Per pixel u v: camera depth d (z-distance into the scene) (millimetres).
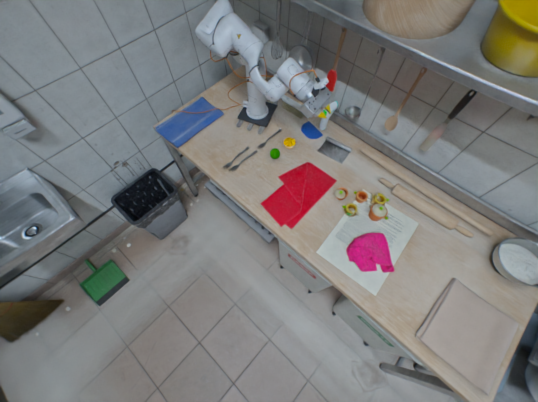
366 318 1293
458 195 1299
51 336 1819
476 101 1003
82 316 1869
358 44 1163
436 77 1039
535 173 1039
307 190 1339
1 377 1730
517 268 1115
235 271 2000
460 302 1096
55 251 1780
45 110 1228
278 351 1767
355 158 1428
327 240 1224
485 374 982
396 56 1087
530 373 1197
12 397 1686
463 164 1200
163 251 2070
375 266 1166
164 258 2046
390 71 1144
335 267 1169
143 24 1301
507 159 1067
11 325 1713
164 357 1755
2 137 1183
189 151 1451
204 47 1632
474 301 1099
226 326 1834
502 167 1100
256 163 1415
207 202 2259
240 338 1801
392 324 1068
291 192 1330
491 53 680
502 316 1073
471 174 1207
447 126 1134
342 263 1176
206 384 1689
